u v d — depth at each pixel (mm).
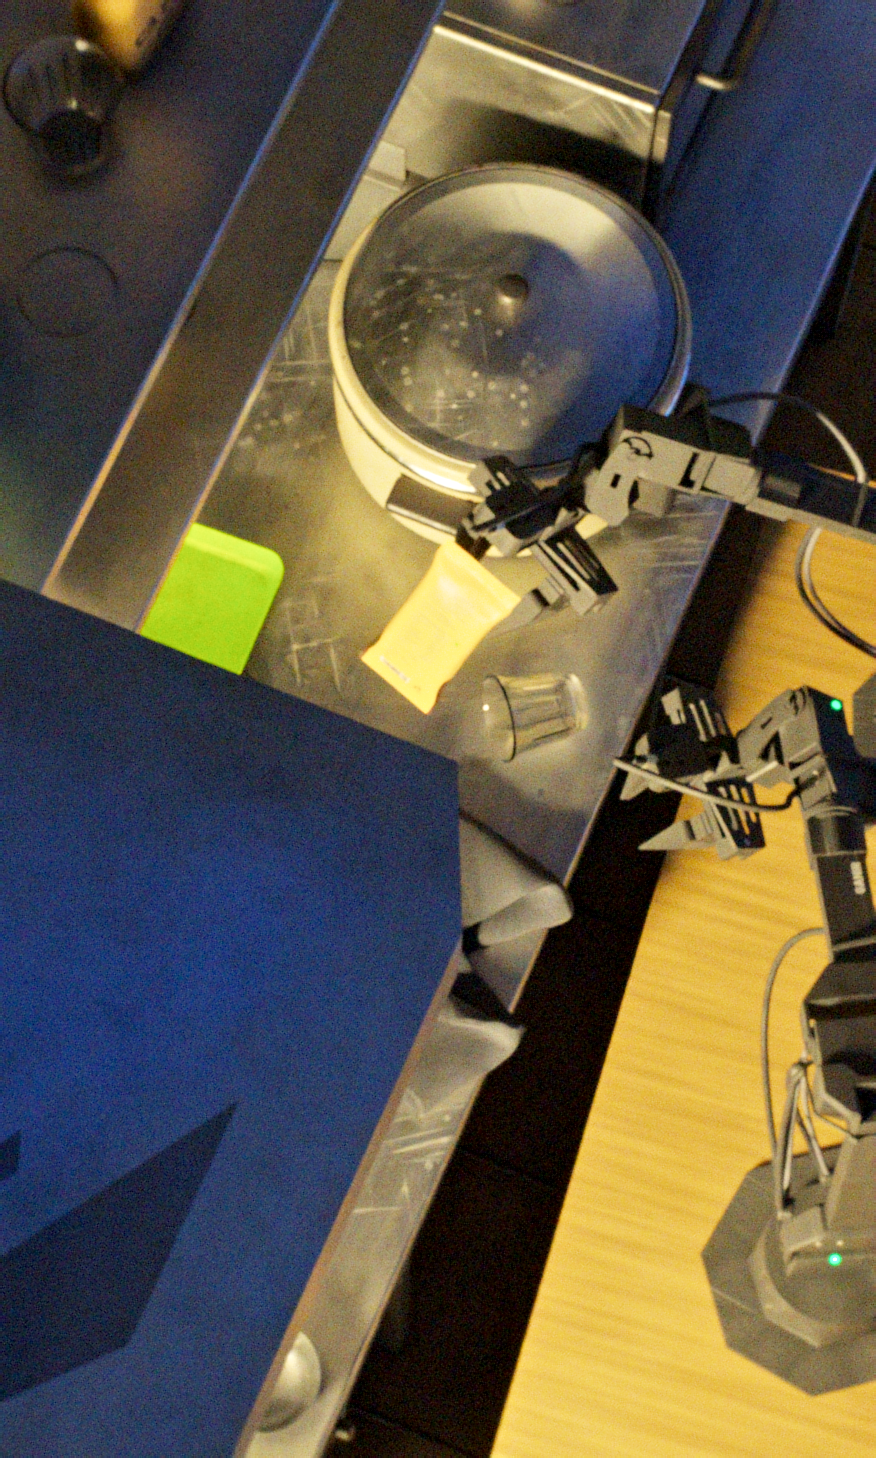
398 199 3060
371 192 3296
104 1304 1778
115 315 2358
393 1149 2980
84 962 1826
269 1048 1849
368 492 3190
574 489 2796
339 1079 1876
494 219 3029
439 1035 3006
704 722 2940
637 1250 3068
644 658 3139
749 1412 3021
